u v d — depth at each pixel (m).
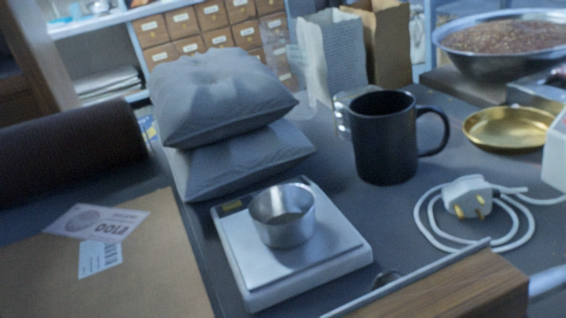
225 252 0.490
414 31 2.515
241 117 0.556
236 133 0.576
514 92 0.642
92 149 0.673
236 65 0.621
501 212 0.474
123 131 0.684
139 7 2.042
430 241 0.456
